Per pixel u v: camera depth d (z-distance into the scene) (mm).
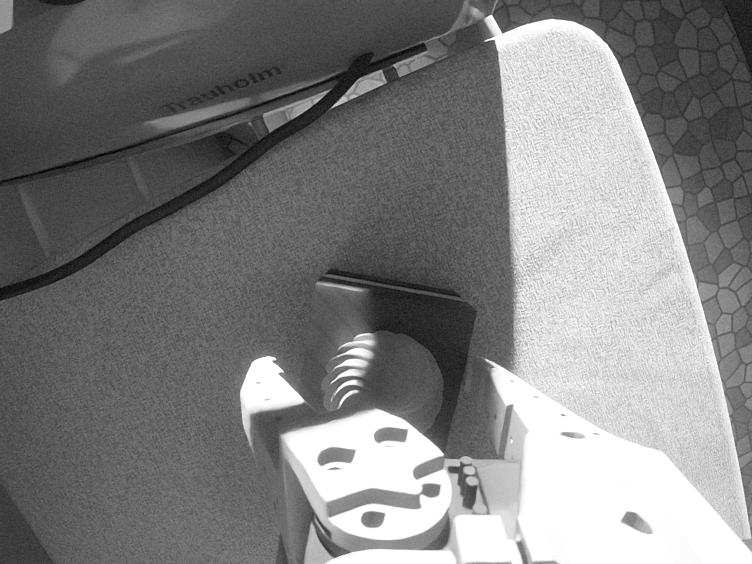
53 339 175
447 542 56
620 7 954
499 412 107
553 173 163
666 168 1009
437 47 977
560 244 167
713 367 176
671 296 170
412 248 168
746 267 1041
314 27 129
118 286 172
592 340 173
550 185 164
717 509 184
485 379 121
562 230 166
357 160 164
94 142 157
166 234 168
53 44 109
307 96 172
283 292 171
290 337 174
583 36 156
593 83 158
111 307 173
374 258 169
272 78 151
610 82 158
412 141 162
